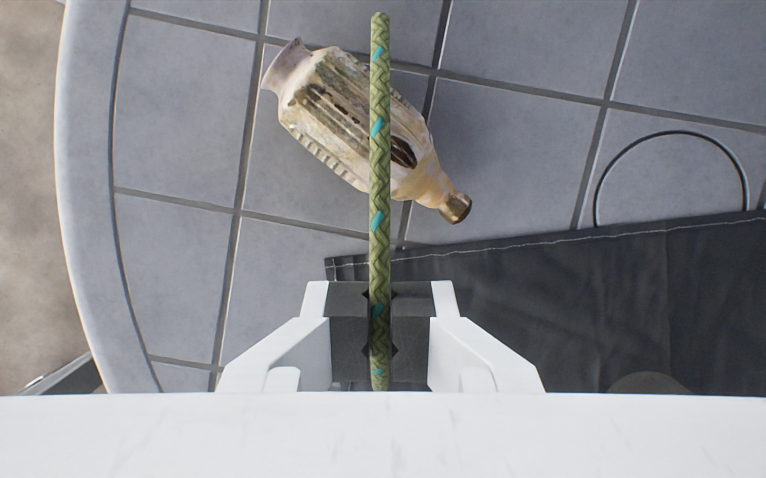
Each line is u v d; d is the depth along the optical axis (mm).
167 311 360
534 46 330
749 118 336
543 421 73
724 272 350
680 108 335
